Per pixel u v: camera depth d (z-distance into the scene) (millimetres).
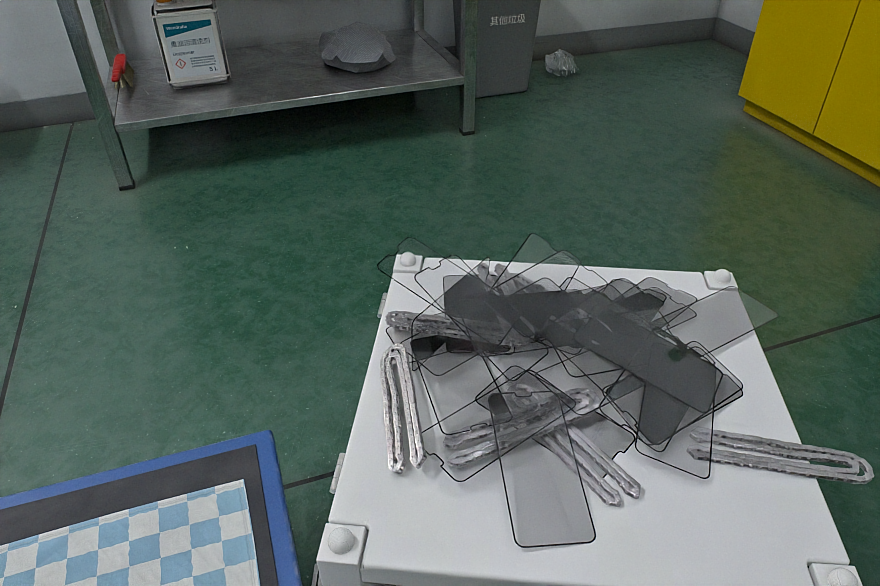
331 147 2080
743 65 2681
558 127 2190
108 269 1560
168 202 1812
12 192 1869
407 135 2147
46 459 1114
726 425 611
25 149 2097
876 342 1335
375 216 1743
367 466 578
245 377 1270
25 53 2097
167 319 1411
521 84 2420
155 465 875
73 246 1641
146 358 1314
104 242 1654
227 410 1203
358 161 2000
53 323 1402
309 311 1429
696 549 511
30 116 2209
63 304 1454
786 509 538
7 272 1554
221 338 1361
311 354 1321
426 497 552
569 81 2534
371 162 1994
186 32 1856
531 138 2122
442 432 588
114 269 1560
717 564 501
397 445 582
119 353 1326
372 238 1658
